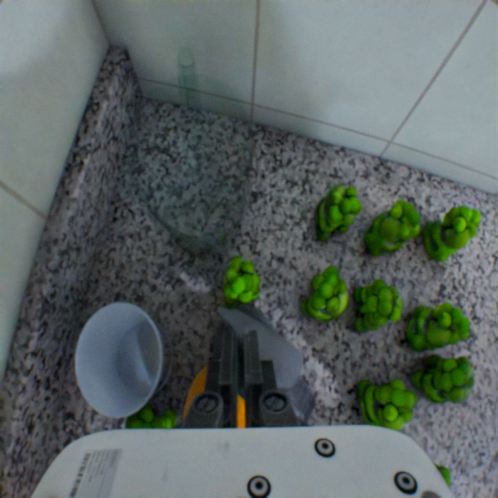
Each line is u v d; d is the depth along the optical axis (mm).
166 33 253
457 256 299
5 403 199
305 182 311
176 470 64
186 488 60
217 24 235
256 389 113
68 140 243
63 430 251
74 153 245
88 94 258
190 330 275
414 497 57
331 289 229
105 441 71
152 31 254
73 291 256
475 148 273
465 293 290
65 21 207
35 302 216
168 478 62
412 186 314
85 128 250
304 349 274
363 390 254
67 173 240
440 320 232
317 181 312
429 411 264
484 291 291
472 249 301
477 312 286
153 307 278
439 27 189
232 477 63
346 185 312
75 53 228
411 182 315
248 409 116
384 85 246
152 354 269
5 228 190
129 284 282
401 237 252
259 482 61
